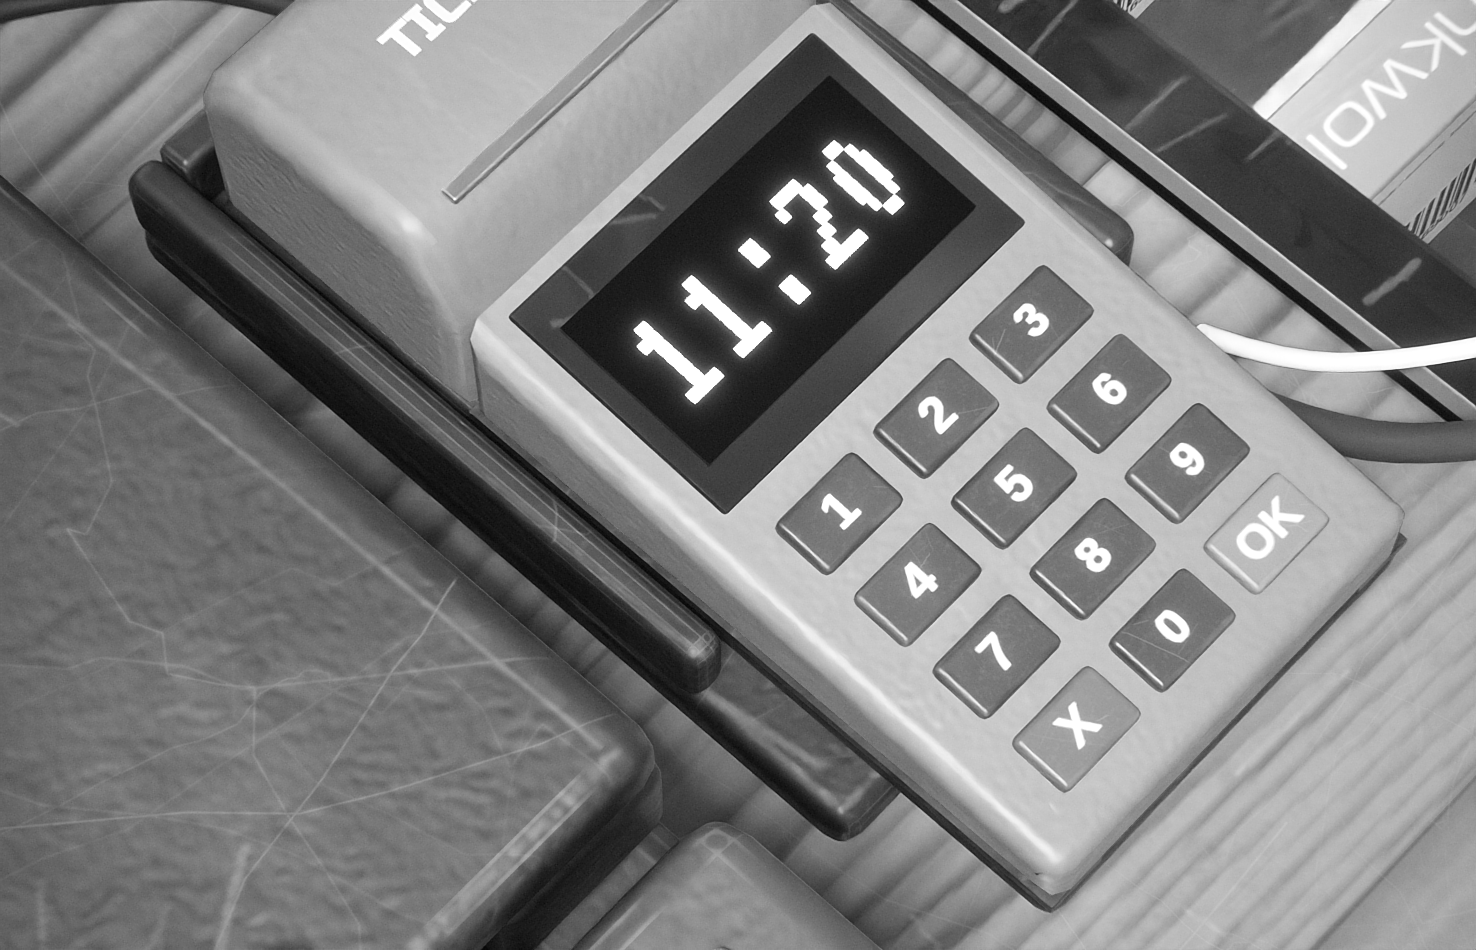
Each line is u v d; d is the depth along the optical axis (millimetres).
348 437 678
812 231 640
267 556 519
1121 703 622
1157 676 623
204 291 676
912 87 651
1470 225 1366
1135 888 650
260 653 514
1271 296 689
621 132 637
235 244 658
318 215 637
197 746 510
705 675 639
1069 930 647
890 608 622
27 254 535
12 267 534
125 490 523
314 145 625
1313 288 692
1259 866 651
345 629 516
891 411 632
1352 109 957
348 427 679
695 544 626
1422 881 651
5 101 701
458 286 627
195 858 504
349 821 506
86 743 510
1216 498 635
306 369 669
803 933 505
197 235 659
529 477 644
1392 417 681
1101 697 622
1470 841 653
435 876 504
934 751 619
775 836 653
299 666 514
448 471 649
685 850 510
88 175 696
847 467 628
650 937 505
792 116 645
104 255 691
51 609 517
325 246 646
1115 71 714
